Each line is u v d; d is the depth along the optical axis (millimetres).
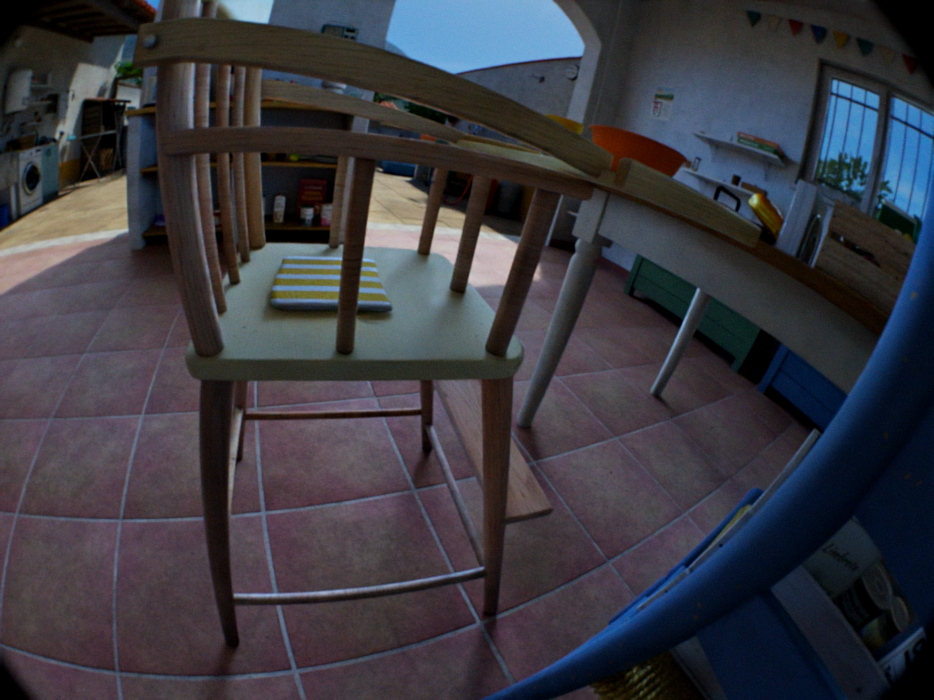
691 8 1863
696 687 181
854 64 869
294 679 430
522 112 216
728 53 1774
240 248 431
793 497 91
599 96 2815
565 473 1014
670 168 342
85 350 929
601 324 2063
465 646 559
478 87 199
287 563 627
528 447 1082
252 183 441
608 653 191
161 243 1886
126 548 503
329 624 543
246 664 423
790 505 91
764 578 97
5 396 602
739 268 519
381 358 321
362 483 853
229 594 388
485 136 5109
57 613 294
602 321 2110
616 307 2404
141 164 1526
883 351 60
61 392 741
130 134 1354
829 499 74
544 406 1275
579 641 585
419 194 4867
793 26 1137
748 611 103
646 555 792
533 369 1473
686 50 2103
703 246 579
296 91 416
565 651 565
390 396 1158
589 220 824
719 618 118
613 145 347
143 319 1181
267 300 367
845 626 93
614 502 942
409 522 788
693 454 1184
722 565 119
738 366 1940
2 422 532
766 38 1416
